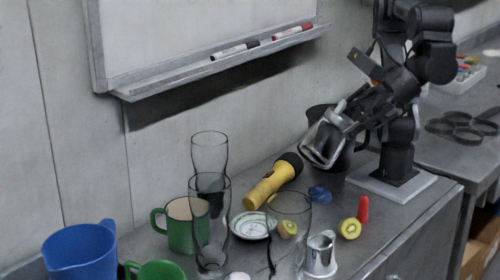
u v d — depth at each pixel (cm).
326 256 104.3
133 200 116.4
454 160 146.6
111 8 96.6
